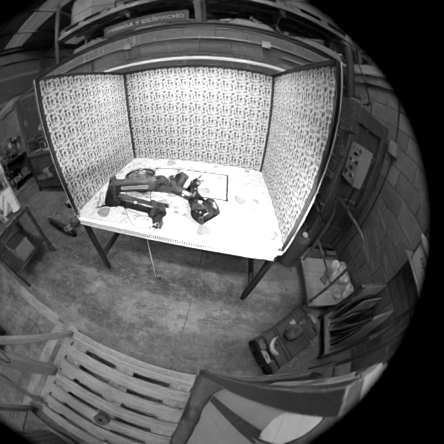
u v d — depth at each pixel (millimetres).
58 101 654
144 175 1284
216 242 852
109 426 409
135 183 728
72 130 853
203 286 1391
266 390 148
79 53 347
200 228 927
